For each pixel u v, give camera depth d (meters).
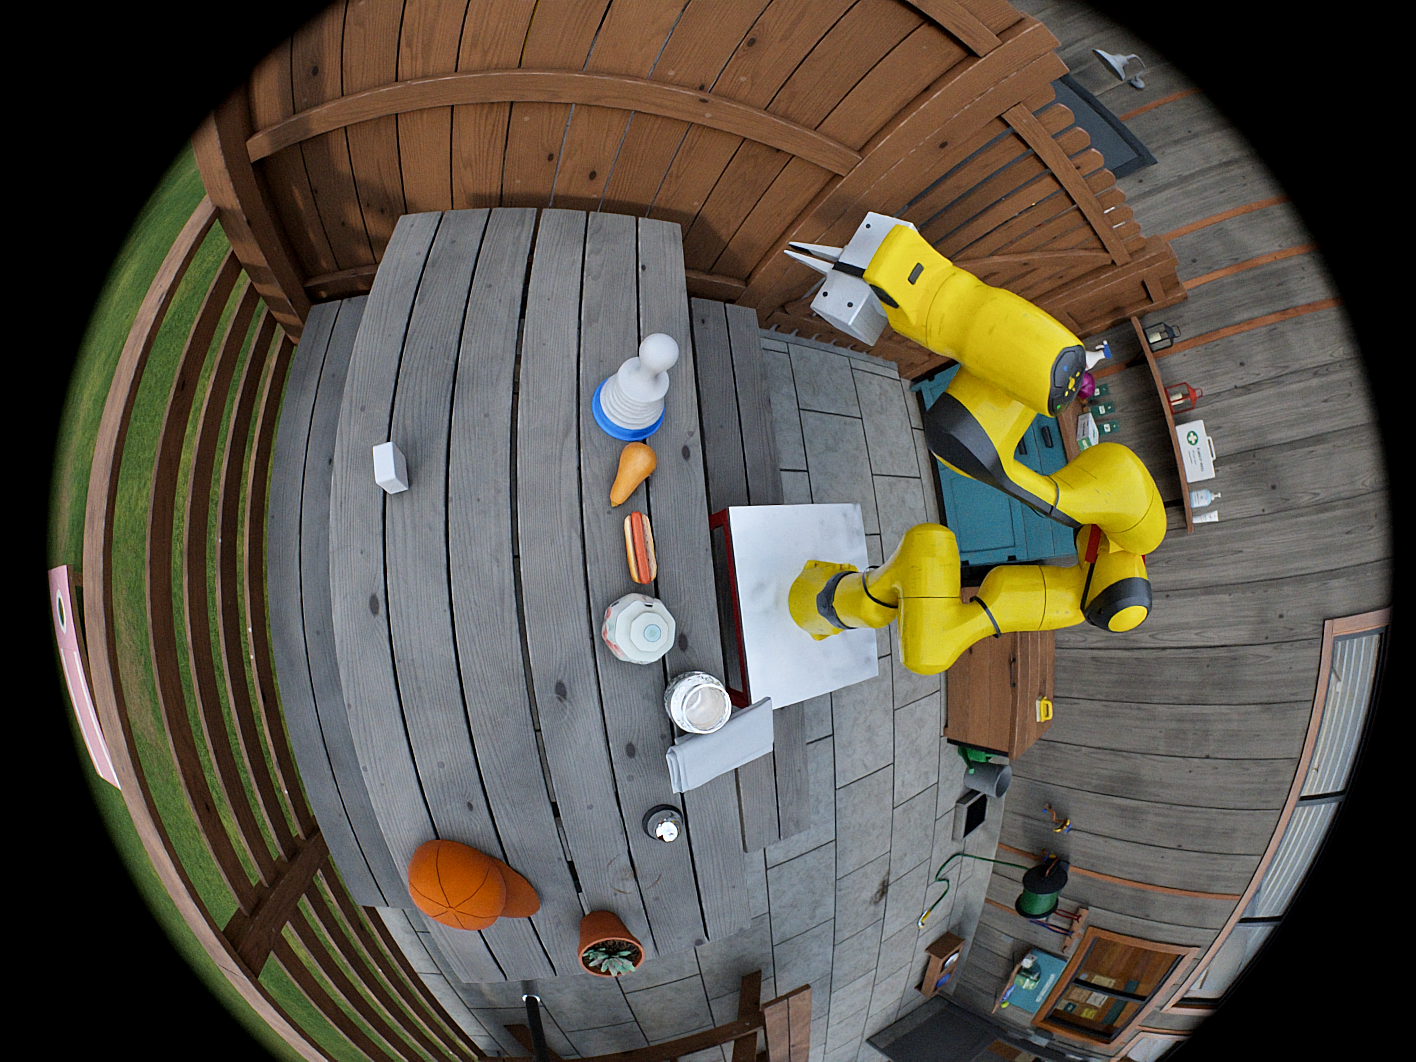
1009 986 1.420
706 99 0.579
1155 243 0.690
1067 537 1.477
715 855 0.757
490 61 0.339
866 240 0.332
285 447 0.682
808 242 1.149
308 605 0.699
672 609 0.782
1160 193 0.682
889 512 2.074
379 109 0.304
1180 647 1.203
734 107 0.609
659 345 0.571
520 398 0.698
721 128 0.677
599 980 1.191
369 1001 0.612
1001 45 0.241
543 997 1.058
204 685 0.394
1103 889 1.246
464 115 0.471
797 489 1.842
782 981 1.548
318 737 0.662
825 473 1.919
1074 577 0.510
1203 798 0.843
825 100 0.595
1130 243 0.772
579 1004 1.115
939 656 0.597
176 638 0.606
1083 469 0.376
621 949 0.550
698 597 0.805
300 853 0.541
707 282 1.359
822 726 1.781
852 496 1.975
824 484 1.909
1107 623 0.429
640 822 0.706
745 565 0.897
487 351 0.674
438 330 0.631
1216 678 0.962
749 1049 0.932
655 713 0.747
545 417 0.715
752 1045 0.957
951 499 2.090
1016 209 0.860
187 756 0.255
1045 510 0.385
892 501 2.092
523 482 0.691
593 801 0.677
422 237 0.606
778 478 1.280
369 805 0.694
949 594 0.606
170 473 0.306
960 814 2.119
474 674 0.622
